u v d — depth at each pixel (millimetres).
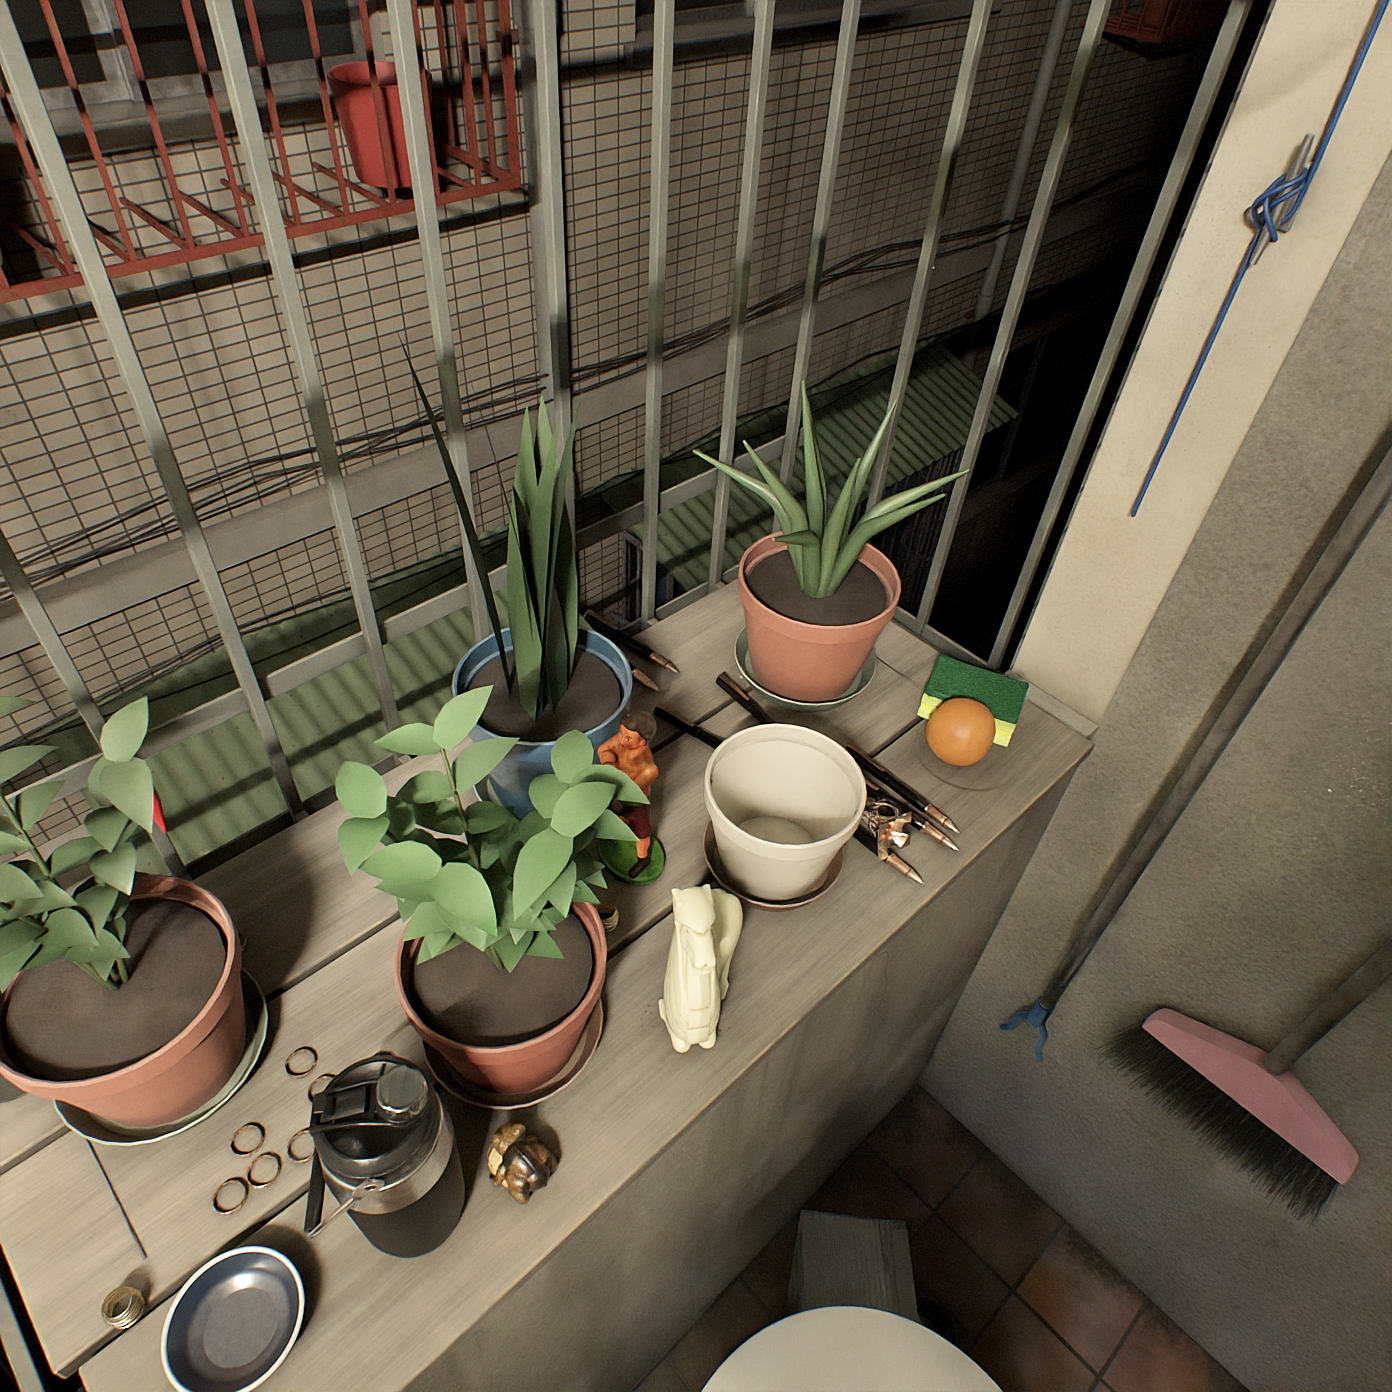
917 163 4472
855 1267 943
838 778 877
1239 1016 1142
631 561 4839
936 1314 1507
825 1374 859
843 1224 980
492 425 3569
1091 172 5608
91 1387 603
